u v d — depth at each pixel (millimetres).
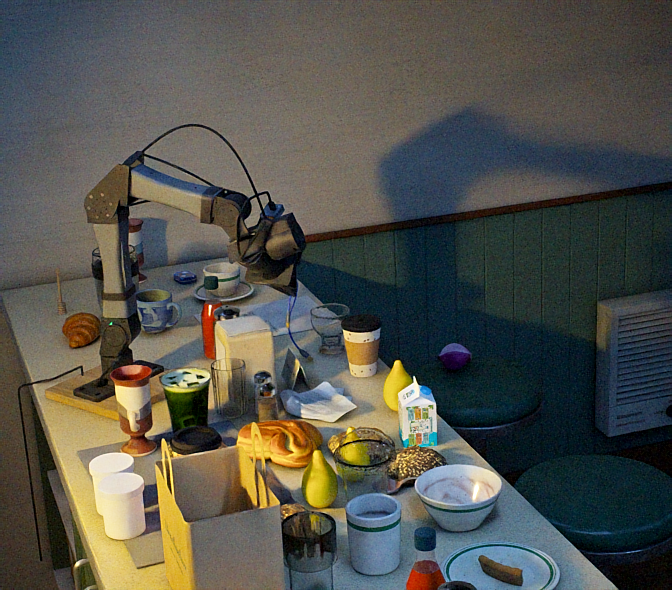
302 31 3453
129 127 3390
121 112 3372
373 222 3678
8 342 3463
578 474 2838
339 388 2714
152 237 3497
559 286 3921
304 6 3435
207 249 3553
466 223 3765
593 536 2639
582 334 3996
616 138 3832
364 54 3523
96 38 3298
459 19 3576
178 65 3381
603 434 4131
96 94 3339
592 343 4017
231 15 3384
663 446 4204
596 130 3805
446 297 3817
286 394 2649
